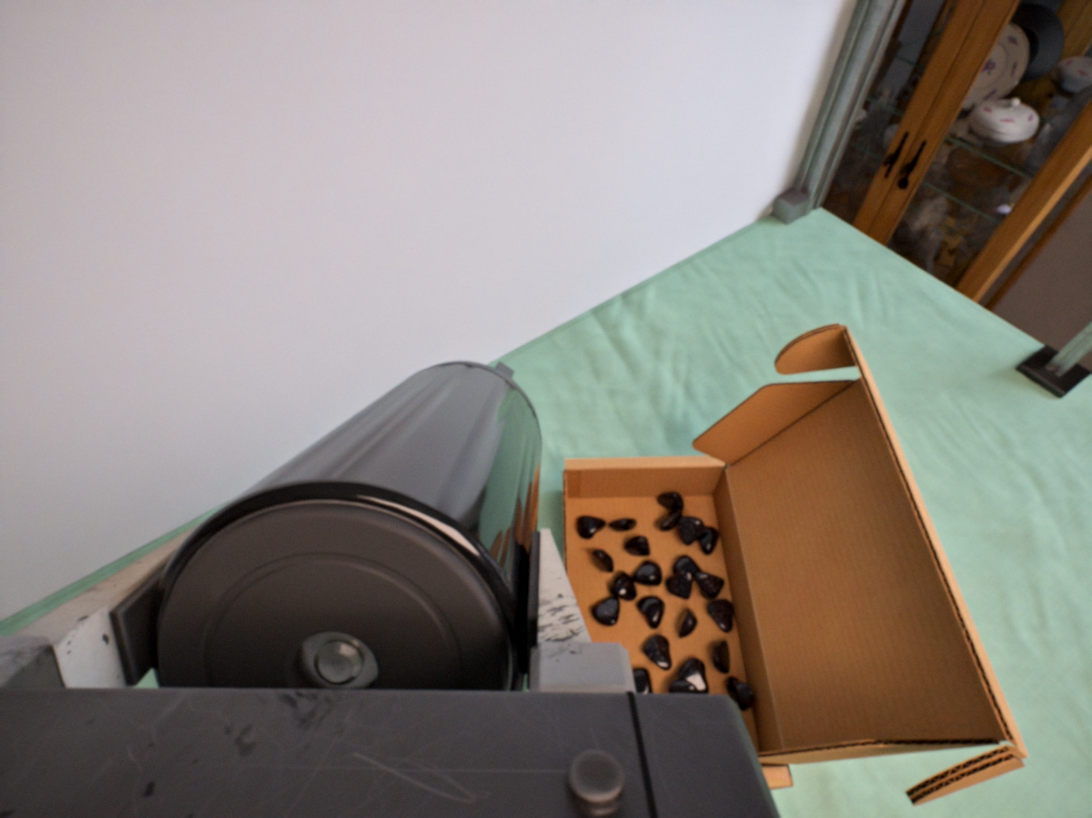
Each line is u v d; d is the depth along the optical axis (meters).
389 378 0.706
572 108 0.594
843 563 0.461
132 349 0.501
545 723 0.069
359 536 0.103
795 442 0.537
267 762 0.064
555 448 0.718
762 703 0.518
